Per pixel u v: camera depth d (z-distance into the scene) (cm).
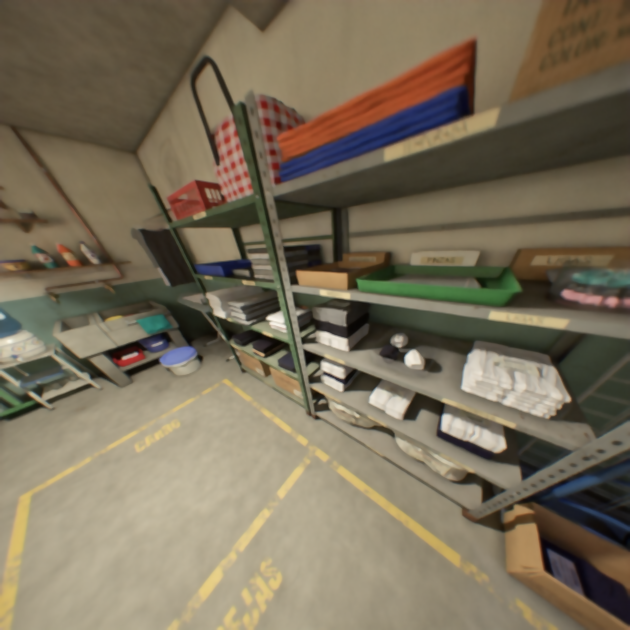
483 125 27.0
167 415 144.7
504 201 56.7
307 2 59.7
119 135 145.8
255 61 76.8
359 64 59.9
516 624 59.4
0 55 83.8
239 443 120.2
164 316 180.0
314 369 120.2
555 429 44.9
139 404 157.2
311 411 128.2
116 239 179.6
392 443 103.8
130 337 167.3
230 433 127.1
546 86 25.8
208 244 180.0
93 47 83.4
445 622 60.5
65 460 117.7
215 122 103.7
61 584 72.9
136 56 88.5
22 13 70.2
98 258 166.4
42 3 67.9
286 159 50.5
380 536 78.8
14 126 128.0
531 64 25.6
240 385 170.3
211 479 102.5
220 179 75.6
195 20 76.3
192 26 78.3
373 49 56.6
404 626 60.4
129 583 72.0
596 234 50.2
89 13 71.7
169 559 76.9
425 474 89.4
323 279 63.3
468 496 81.0
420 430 78.2
